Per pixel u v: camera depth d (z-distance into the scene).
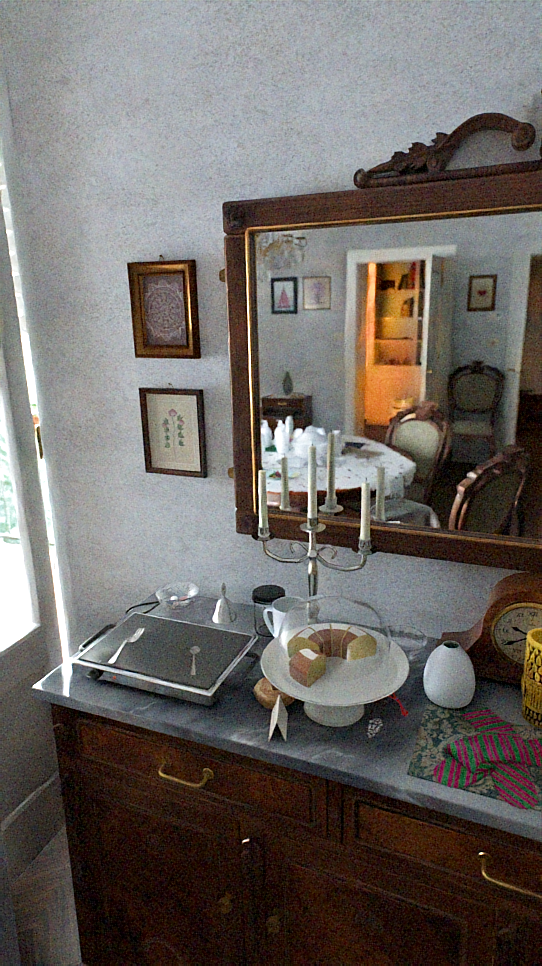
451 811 1.081
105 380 1.767
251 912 1.362
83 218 1.658
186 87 1.463
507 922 1.131
